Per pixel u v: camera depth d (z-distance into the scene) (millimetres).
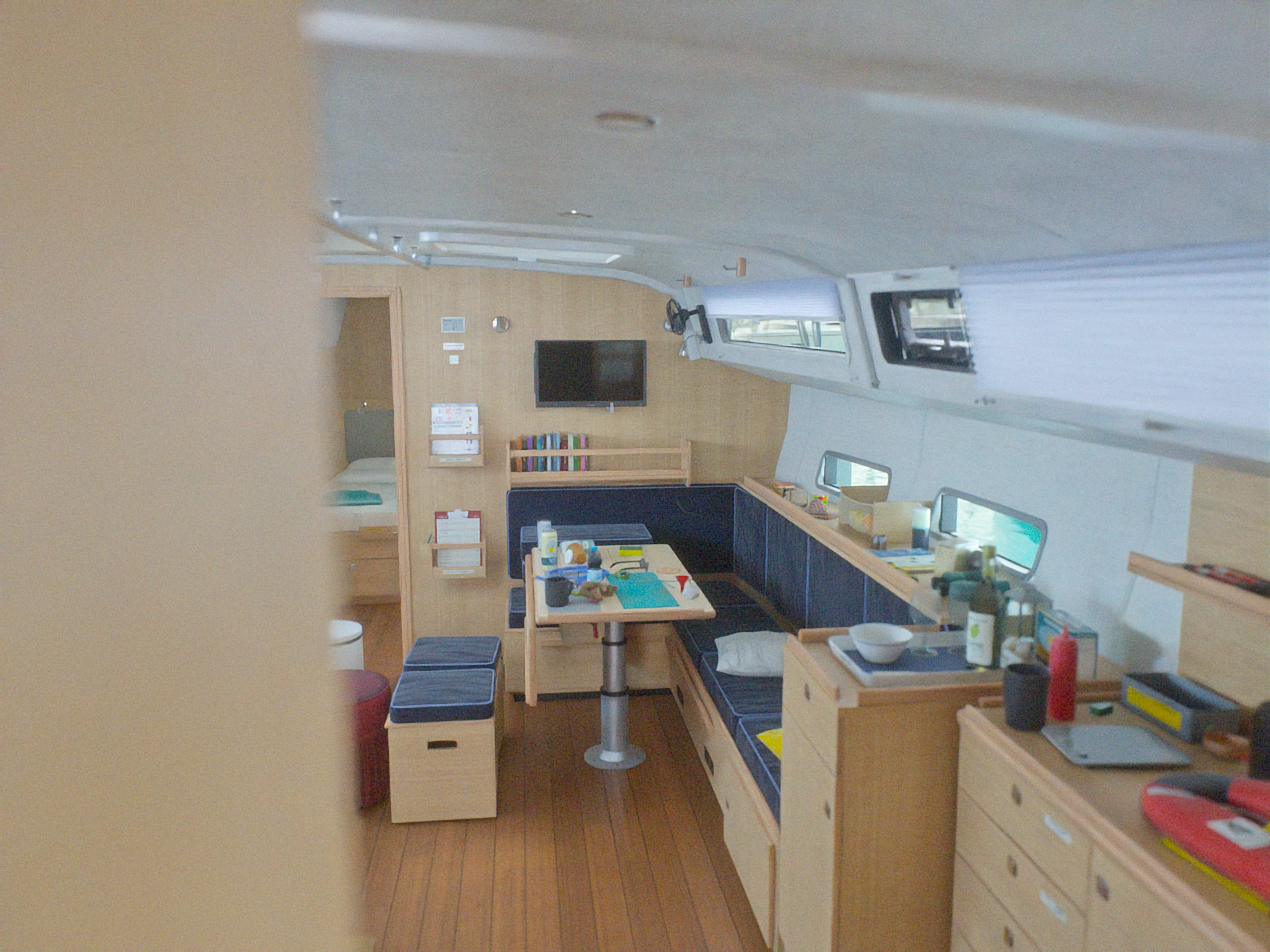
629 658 4532
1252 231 1347
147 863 172
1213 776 1674
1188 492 2239
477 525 4891
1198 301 1541
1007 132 1158
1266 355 1443
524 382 4856
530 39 911
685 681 3955
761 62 937
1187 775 1681
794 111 1151
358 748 3447
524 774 3792
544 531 3918
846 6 790
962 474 3339
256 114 254
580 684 4523
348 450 7958
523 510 4867
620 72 958
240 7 241
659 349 4908
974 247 1978
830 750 2169
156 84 183
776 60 939
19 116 133
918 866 2188
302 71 310
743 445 5026
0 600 125
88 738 150
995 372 2179
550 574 3860
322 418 330
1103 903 1596
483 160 1615
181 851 189
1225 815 1498
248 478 240
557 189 1920
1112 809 1651
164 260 186
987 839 1993
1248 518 1928
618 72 959
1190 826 1481
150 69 181
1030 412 2127
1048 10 764
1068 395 1941
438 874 3095
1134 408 1752
